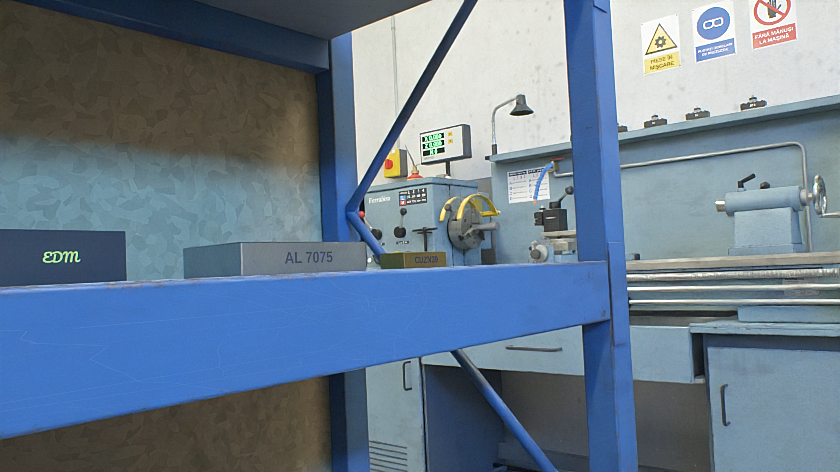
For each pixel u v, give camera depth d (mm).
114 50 877
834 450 1652
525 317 646
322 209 1117
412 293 527
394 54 3563
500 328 614
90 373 340
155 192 907
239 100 1017
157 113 916
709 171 2373
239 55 1013
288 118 1085
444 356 2418
